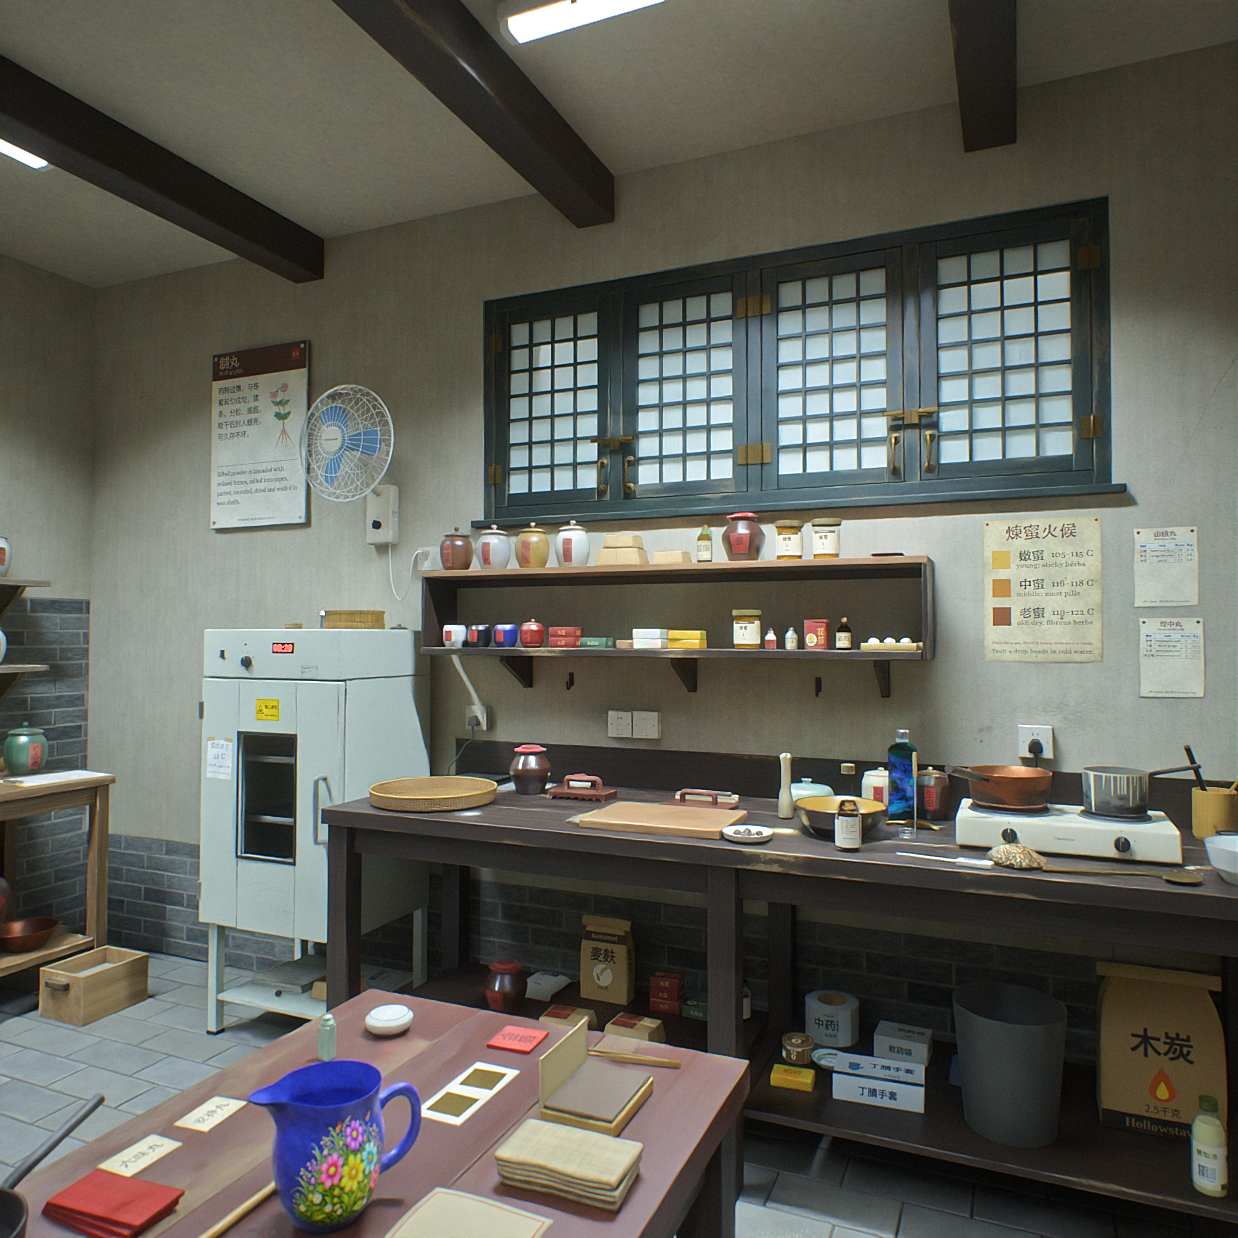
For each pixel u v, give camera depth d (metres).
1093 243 2.511
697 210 2.968
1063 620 2.509
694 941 2.909
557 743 3.121
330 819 2.623
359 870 2.677
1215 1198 1.849
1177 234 2.426
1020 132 2.587
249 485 3.672
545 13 2.196
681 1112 1.035
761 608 2.849
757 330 2.885
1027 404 2.587
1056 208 2.550
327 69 2.510
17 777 3.455
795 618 2.806
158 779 3.870
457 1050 1.189
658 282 3.024
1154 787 2.404
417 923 3.218
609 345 3.091
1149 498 2.436
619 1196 0.858
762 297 2.877
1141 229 2.460
